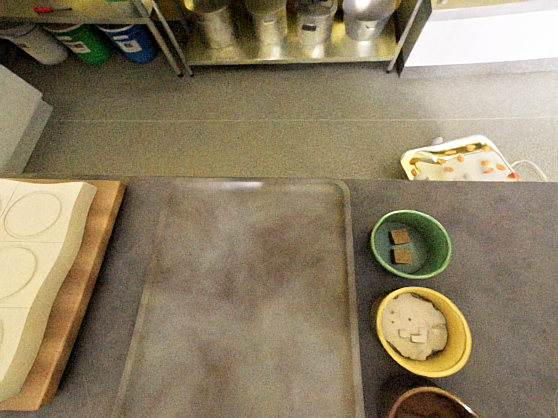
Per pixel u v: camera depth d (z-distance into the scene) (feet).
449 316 0.891
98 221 1.134
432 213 1.134
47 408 0.976
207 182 1.220
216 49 5.268
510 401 0.882
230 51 5.216
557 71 4.909
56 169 4.955
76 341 1.049
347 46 5.021
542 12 3.976
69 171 4.917
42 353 0.954
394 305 0.950
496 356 0.927
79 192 1.107
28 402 0.902
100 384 0.987
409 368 0.802
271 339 0.988
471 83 4.977
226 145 4.870
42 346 0.962
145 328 1.013
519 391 0.890
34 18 4.590
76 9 4.576
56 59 5.973
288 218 1.165
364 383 0.923
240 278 1.083
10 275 0.988
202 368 0.970
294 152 4.700
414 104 4.900
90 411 0.960
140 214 1.239
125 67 5.874
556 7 3.894
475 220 1.108
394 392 0.832
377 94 5.057
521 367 0.912
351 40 5.073
